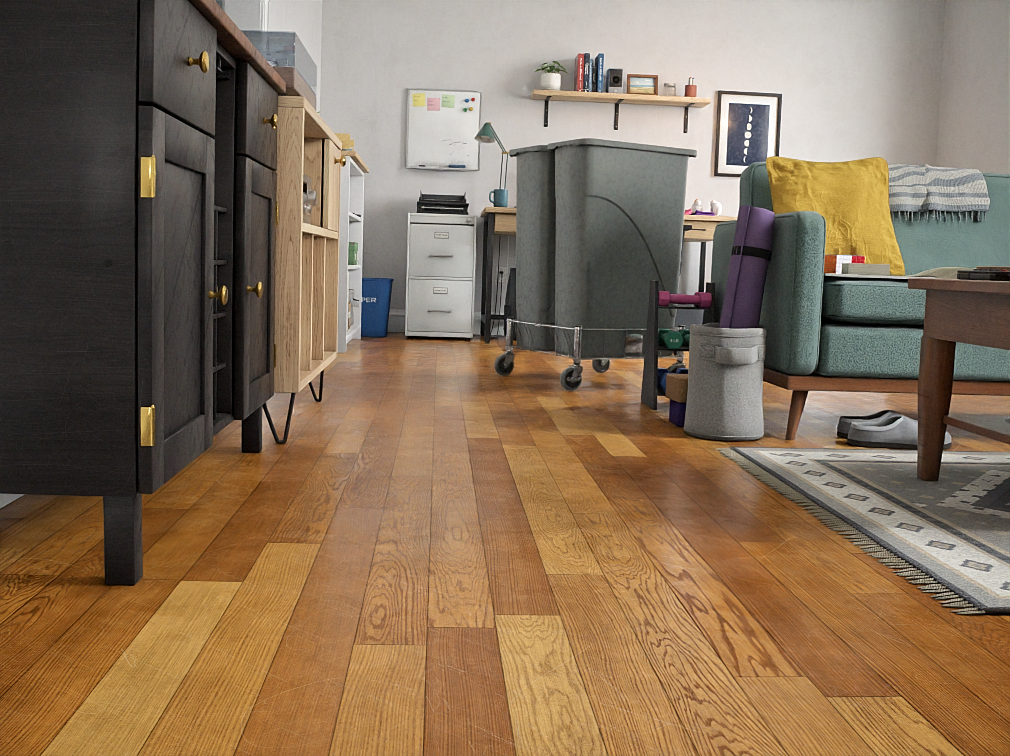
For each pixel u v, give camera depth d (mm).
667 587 1417
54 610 1234
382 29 6109
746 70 6268
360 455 2301
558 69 6156
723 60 6253
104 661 1086
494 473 2154
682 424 2873
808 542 1676
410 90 6146
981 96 5853
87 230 1283
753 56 6261
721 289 3252
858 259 3026
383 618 1256
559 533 1687
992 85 5732
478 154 6211
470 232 5714
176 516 1706
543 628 1240
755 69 6270
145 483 1325
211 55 1586
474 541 1621
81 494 1318
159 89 1301
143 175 1282
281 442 2404
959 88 6113
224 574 1405
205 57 1435
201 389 1617
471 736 947
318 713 984
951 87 6213
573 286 3662
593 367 4262
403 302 6289
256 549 1532
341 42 6102
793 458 2400
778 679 1103
